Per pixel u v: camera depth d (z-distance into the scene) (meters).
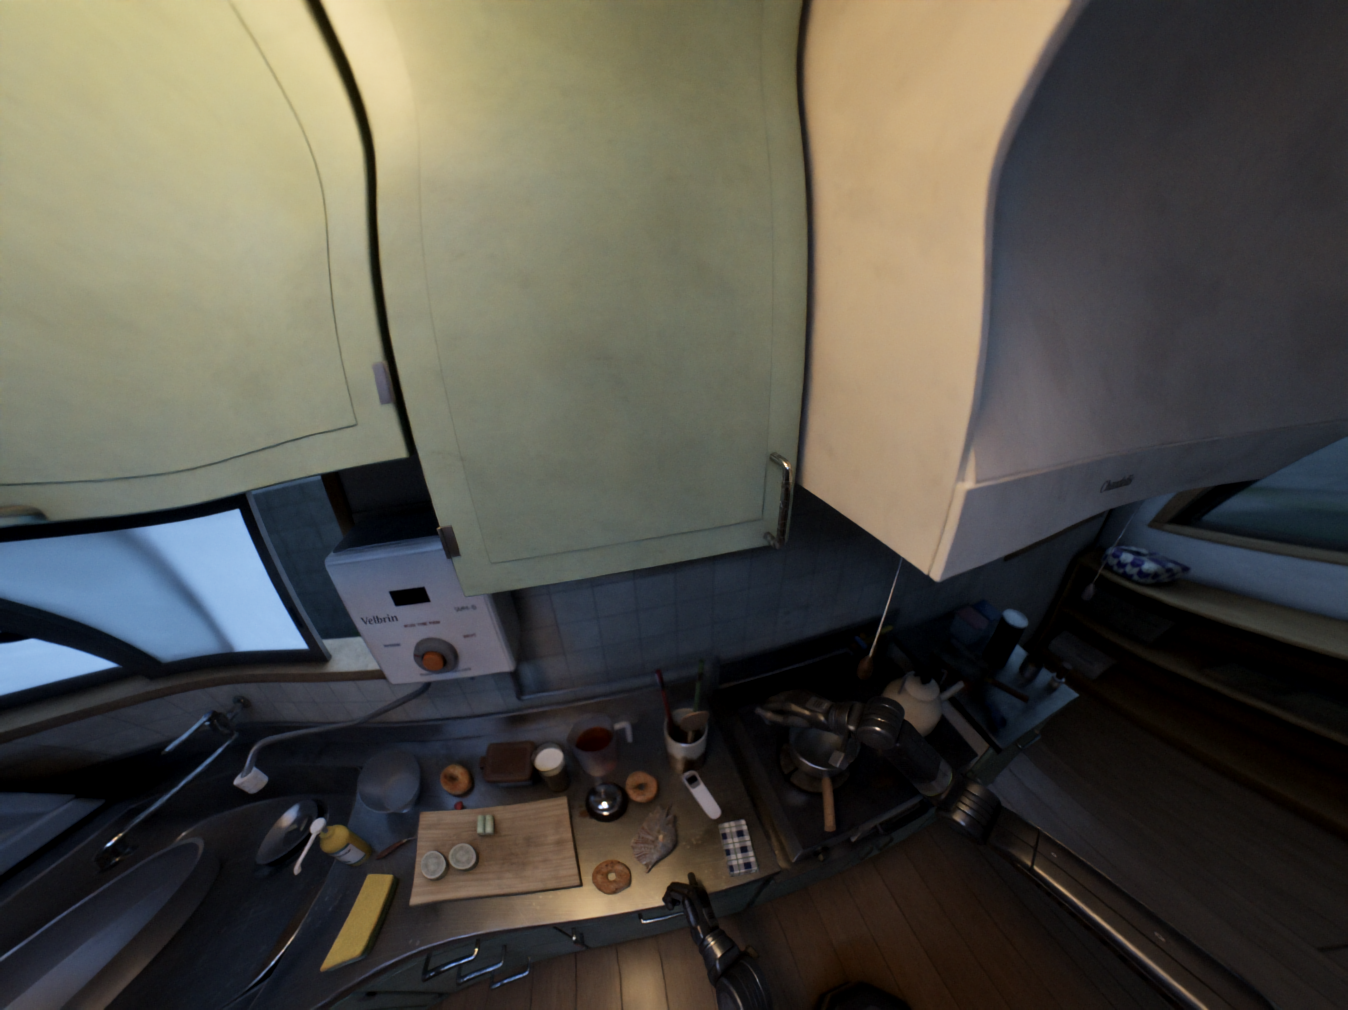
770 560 1.002
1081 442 0.297
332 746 0.935
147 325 0.242
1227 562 1.279
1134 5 0.268
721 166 0.311
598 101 0.260
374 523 0.684
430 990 0.740
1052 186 0.272
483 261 0.308
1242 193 0.317
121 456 0.275
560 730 1.070
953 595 1.318
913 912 0.954
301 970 0.529
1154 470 0.354
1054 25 0.145
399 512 0.735
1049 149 0.268
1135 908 0.362
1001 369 0.261
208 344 0.256
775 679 1.218
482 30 0.214
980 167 0.170
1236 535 1.269
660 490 0.444
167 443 0.279
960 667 1.102
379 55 0.209
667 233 0.332
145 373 0.254
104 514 0.294
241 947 0.659
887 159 0.235
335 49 0.211
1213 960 0.344
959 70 0.171
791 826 0.778
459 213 0.284
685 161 0.303
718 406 0.416
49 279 0.227
